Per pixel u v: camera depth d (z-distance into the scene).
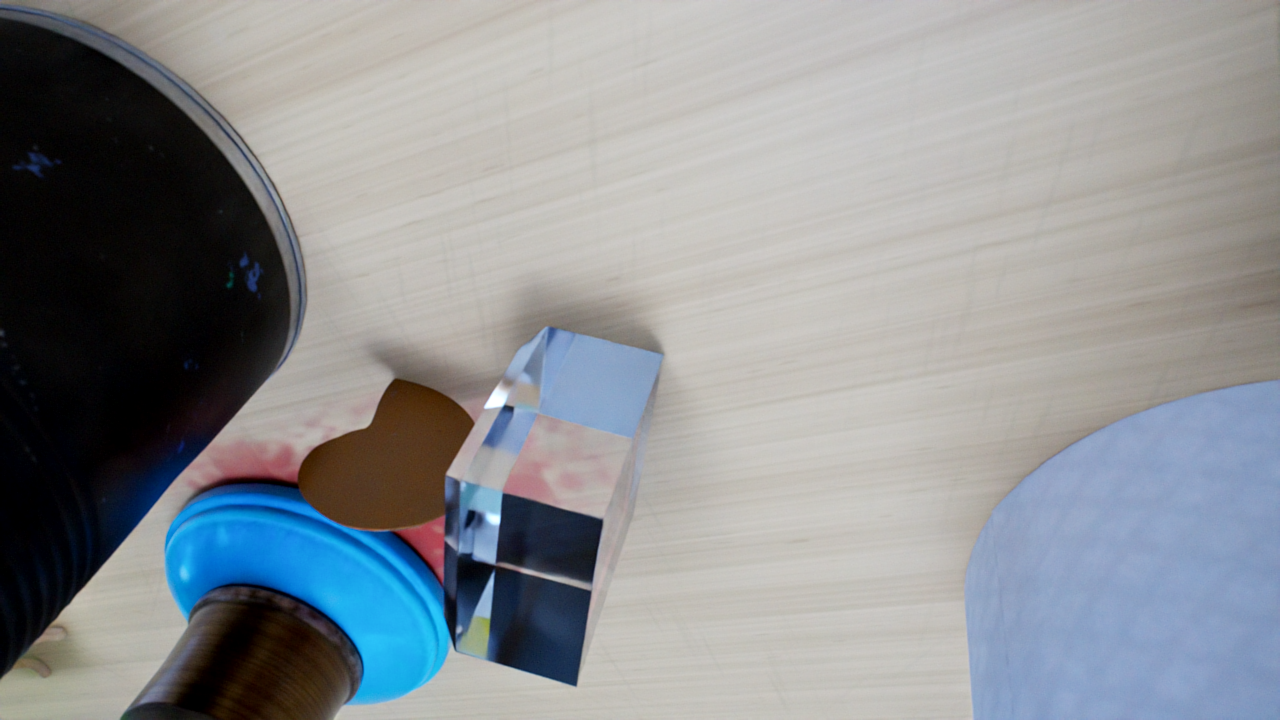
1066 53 0.153
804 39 0.161
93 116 0.175
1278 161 0.155
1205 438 0.173
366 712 0.324
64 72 0.178
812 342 0.195
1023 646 0.176
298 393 0.240
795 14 0.159
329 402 0.239
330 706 0.255
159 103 0.186
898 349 0.192
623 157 0.181
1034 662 0.171
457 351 0.219
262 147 0.199
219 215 0.189
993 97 0.159
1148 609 0.156
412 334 0.219
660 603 0.255
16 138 0.163
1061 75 0.155
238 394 0.205
